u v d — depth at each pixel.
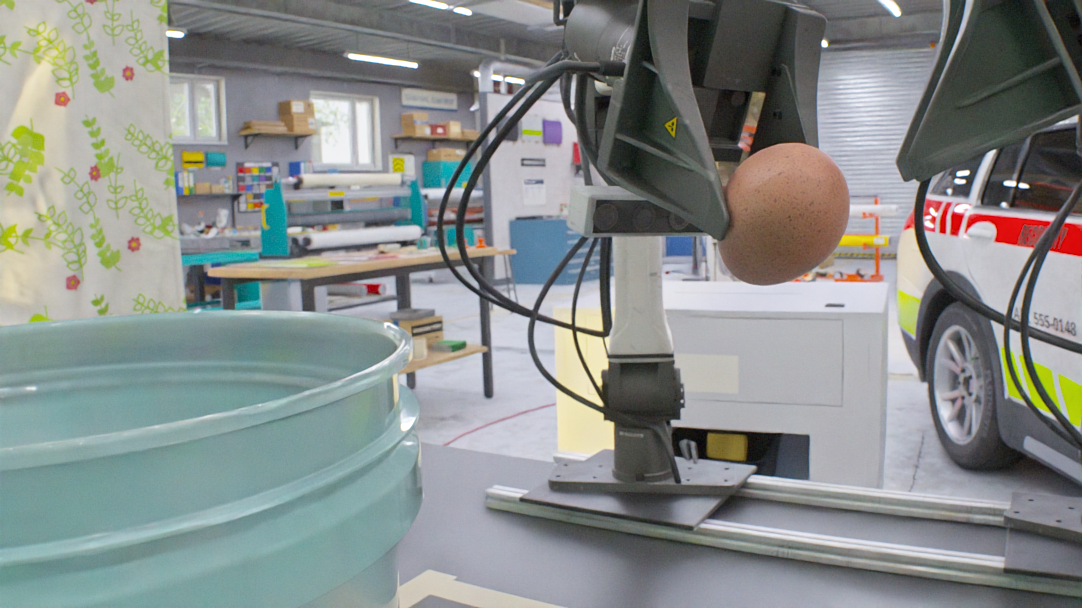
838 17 12.050
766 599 0.681
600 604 0.693
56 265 1.231
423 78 15.800
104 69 1.295
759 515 0.870
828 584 0.698
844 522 0.832
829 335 1.654
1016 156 2.965
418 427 4.226
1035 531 0.697
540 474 1.047
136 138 1.364
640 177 0.434
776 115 0.435
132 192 1.365
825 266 11.825
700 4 0.418
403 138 15.100
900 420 3.895
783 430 1.713
